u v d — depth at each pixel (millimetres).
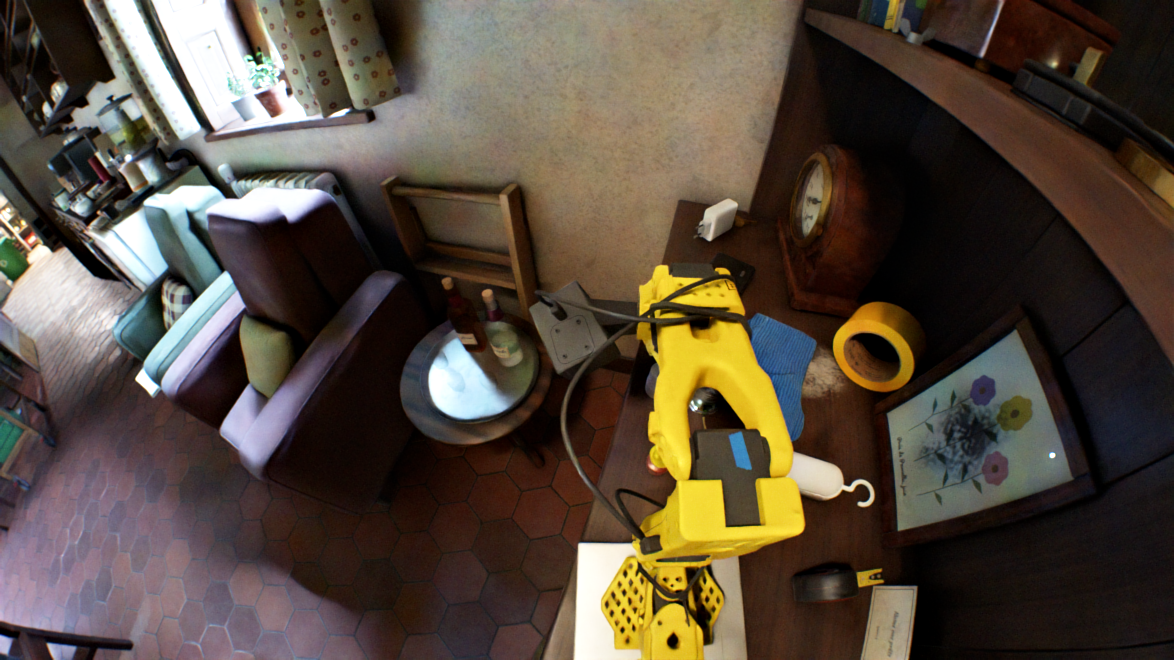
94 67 654
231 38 827
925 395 339
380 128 805
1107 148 72
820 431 404
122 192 975
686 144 662
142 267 917
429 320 1053
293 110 895
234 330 810
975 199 320
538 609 851
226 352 788
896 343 368
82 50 565
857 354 451
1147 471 89
